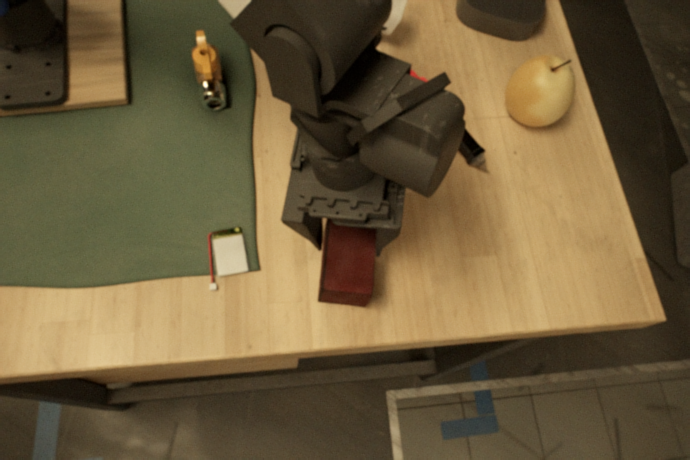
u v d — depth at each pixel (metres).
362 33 0.280
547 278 0.554
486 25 0.670
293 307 0.505
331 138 0.344
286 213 0.446
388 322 0.512
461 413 1.324
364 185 0.422
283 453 1.233
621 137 1.753
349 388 1.312
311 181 0.428
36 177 0.521
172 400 1.246
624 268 0.572
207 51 0.542
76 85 0.553
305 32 0.258
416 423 1.300
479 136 0.616
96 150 0.541
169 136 0.559
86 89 0.553
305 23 0.252
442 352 1.198
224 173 0.549
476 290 0.538
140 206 0.523
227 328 0.489
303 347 0.492
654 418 1.386
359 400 1.304
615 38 1.939
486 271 0.548
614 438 1.351
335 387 1.308
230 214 0.531
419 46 0.659
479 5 0.658
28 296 0.476
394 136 0.314
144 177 0.536
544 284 0.551
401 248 0.545
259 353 0.484
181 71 0.594
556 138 0.630
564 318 0.539
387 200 0.434
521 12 0.664
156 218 0.520
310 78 0.276
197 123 0.570
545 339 1.433
